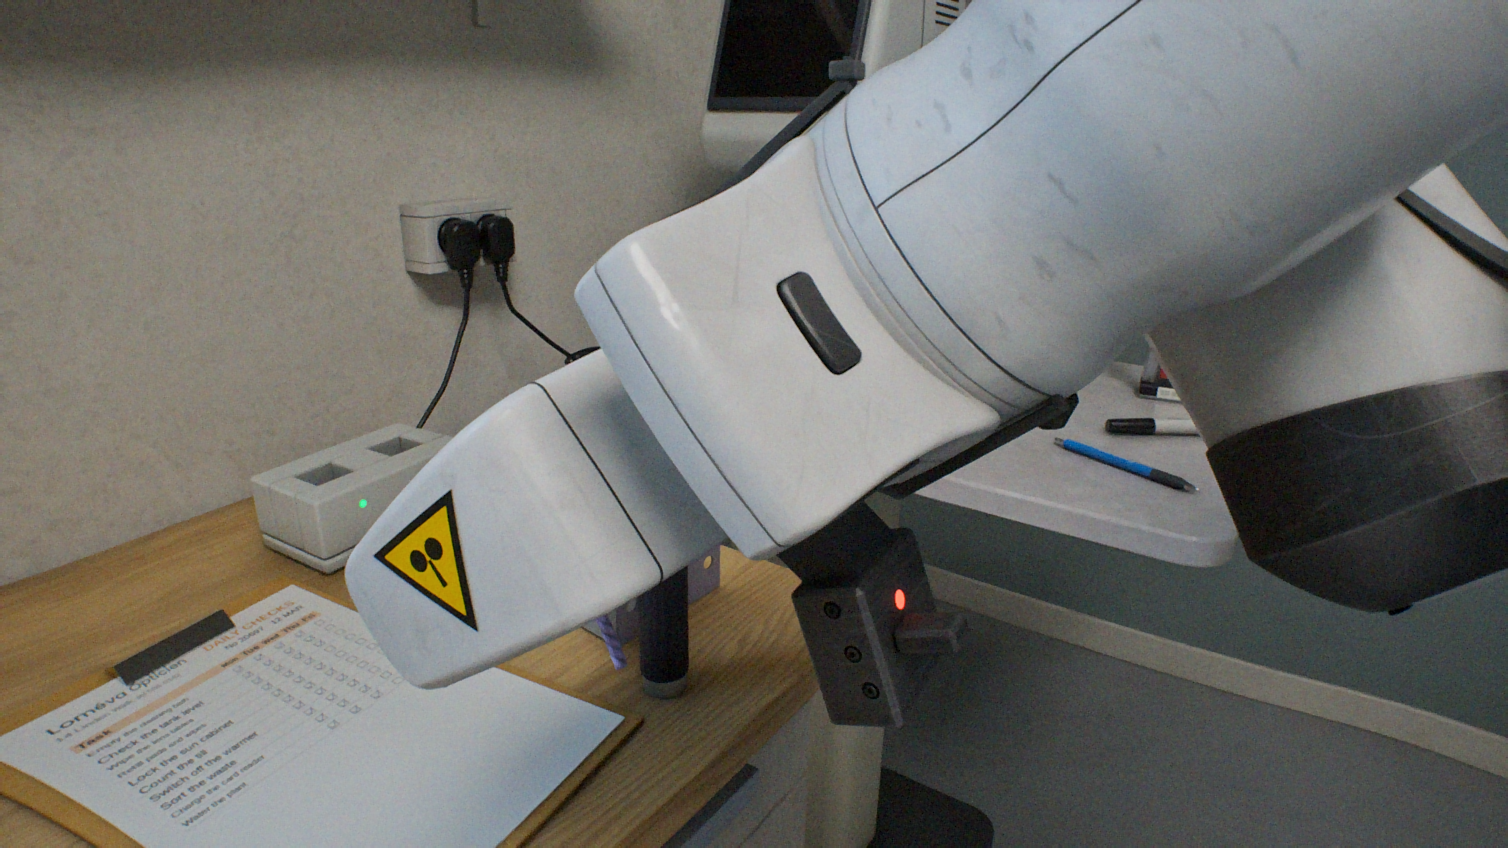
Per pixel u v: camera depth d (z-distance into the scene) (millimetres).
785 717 523
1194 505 675
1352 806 1315
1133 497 690
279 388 783
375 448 725
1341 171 134
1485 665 1367
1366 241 184
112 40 592
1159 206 145
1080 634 1811
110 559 633
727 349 150
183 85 645
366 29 779
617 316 151
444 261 859
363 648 539
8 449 588
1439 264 179
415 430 754
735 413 147
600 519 179
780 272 164
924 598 254
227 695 481
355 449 710
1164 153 139
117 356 647
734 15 862
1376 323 181
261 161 724
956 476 726
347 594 609
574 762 448
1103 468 747
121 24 595
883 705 230
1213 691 1659
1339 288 186
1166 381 945
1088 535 667
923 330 170
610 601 176
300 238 771
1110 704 1634
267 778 419
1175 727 1560
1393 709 1457
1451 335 174
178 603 582
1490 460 166
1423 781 1370
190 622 560
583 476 181
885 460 160
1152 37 134
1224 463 221
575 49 997
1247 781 1400
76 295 608
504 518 175
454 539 179
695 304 150
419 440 733
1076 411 893
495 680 512
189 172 669
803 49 817
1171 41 133
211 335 718
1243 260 151
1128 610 1748
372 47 789
